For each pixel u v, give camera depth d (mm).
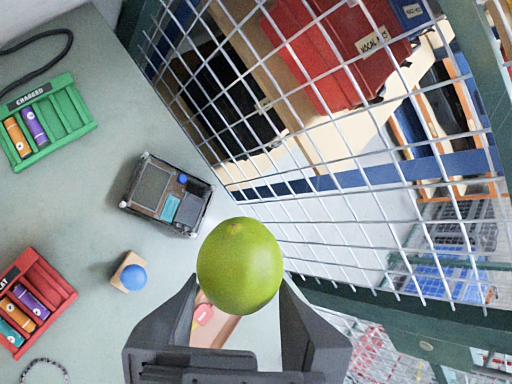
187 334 172
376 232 2038
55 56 324
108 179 360
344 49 443
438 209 2585
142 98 387
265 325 470
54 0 293
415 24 658
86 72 346
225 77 738
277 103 507
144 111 388
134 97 381
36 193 312
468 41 174
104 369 338
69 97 328
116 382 343
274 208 1588
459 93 1577
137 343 121
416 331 464
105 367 339
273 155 963
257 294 175
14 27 279
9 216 293
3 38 280
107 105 361
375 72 483
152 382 109
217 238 181
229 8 466
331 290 600
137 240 376
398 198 2210
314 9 415
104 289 349
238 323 428
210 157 849
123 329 357
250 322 456
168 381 111
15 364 279
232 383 112
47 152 310
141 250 378
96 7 377
